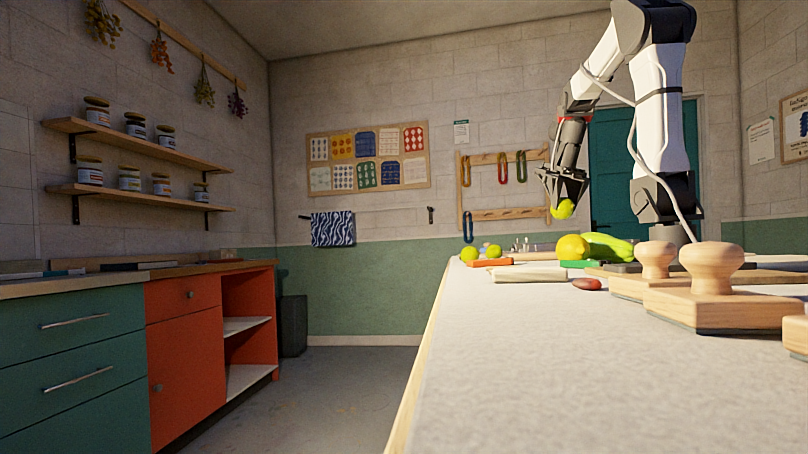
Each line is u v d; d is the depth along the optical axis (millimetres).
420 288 3179
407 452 119
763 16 2489
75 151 1623
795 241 2320
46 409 1043
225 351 2573
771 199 2483
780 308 218
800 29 2232
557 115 820
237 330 2112
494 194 3054
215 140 2601
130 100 1920
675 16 509
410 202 3183
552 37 2950
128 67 1916
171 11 2232
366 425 1811
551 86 2958
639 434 122
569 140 803
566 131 806
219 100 2664
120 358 1277
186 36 2352
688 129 2856
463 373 187
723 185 2751
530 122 2992
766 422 125
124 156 1872
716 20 2740
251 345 2536
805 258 589
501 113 3032
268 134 3362
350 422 1851
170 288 1576
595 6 2829
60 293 1092
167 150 1961
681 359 190
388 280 3229
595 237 830
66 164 1588
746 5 2625
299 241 3376
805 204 2245
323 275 3338
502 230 3047
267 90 3376
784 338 181
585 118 808
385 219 3225
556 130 855
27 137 1441
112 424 1238
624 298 364
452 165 3112
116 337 1265
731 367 176
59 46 1579
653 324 265
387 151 3196
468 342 243
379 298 3247
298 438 1721
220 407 1961
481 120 3062
